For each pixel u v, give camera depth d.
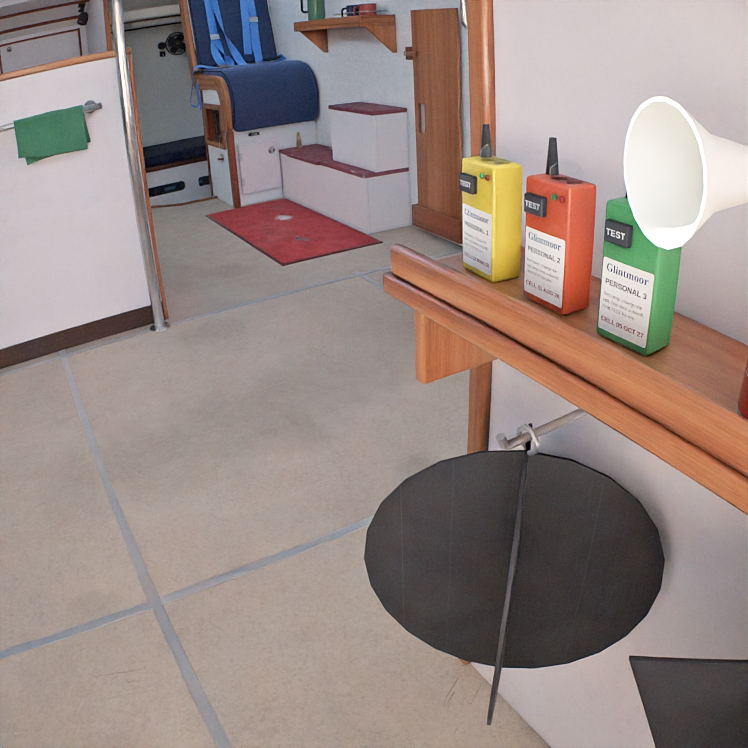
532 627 0.669
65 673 1.055
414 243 2.983
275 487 1.527
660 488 0.603
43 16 3.827
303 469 1.583
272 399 1.869
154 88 4.580
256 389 1.921
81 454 1.668
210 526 1.415
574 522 0.591
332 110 3.192
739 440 0.333
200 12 3.634
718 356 0.459
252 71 3.449
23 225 1.998
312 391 1.896
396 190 3.111
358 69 3.204
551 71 0.569
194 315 2.413
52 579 1.267
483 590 0.659
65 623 1.162
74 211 2.072
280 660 1.097
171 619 1.181
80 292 2.194
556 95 0.575
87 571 1.291
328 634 1.147
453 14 2.418
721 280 0.482
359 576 1.272
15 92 1.805
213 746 0.938
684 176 0.306
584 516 0.585
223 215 3.582
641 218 0.314
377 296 2.467
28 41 3.997
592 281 0.593
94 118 1.978
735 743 0.390
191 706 1.007
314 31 3.312
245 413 1.812
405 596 0.691
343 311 2.365
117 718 0.977
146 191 2.169
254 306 2.450
